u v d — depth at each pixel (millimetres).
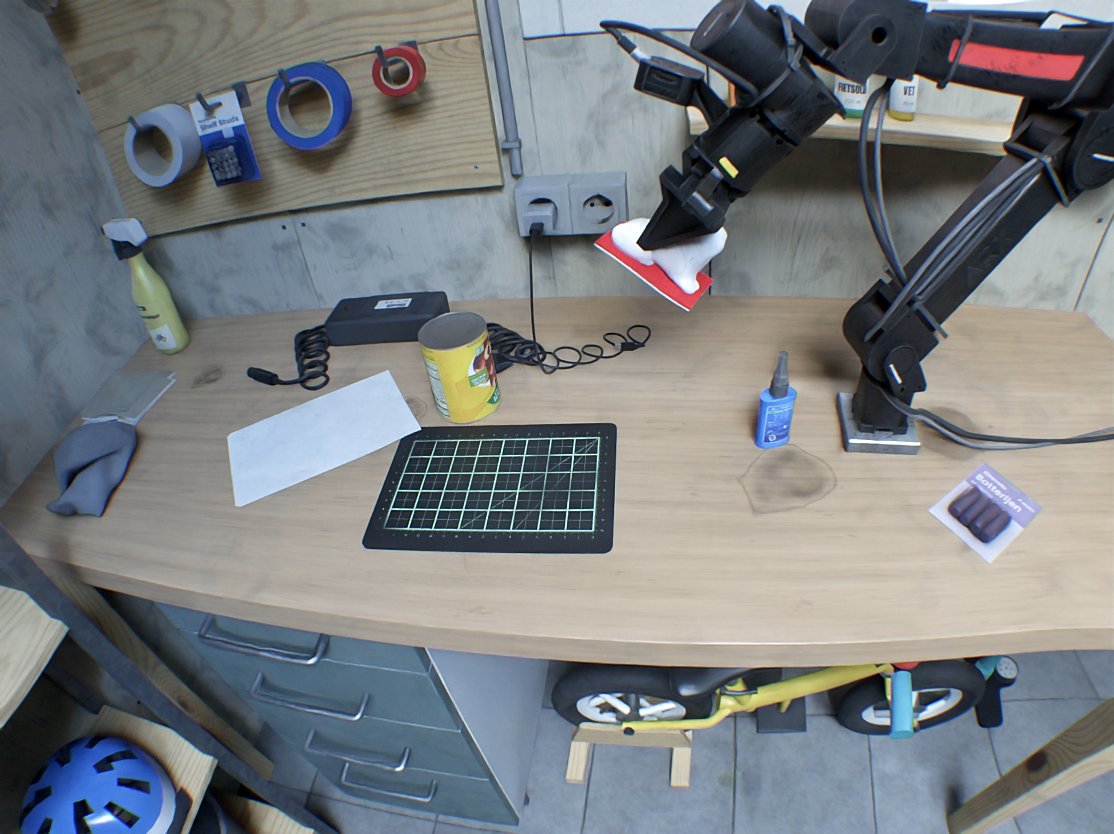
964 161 678
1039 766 732
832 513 562
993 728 1093
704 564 542
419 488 653
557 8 658
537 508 613
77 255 850
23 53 708
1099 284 731
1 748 693
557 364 790
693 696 948
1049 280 749
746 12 356
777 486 598
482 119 754
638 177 794
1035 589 452
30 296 764
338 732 867
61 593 558
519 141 775
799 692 1020
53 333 815
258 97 761
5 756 698
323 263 951
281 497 671
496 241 887
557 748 1266
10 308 730
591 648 510
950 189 708
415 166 809
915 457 598
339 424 757
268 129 793
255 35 700
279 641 685
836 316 811
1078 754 660
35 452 786
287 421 775
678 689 954
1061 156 410
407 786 1005
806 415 670
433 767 896
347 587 568
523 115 762
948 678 938
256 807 1062
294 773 1256
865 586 496
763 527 563
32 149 736
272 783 1236
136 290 895
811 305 838
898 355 525
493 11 662
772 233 810
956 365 702
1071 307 765
